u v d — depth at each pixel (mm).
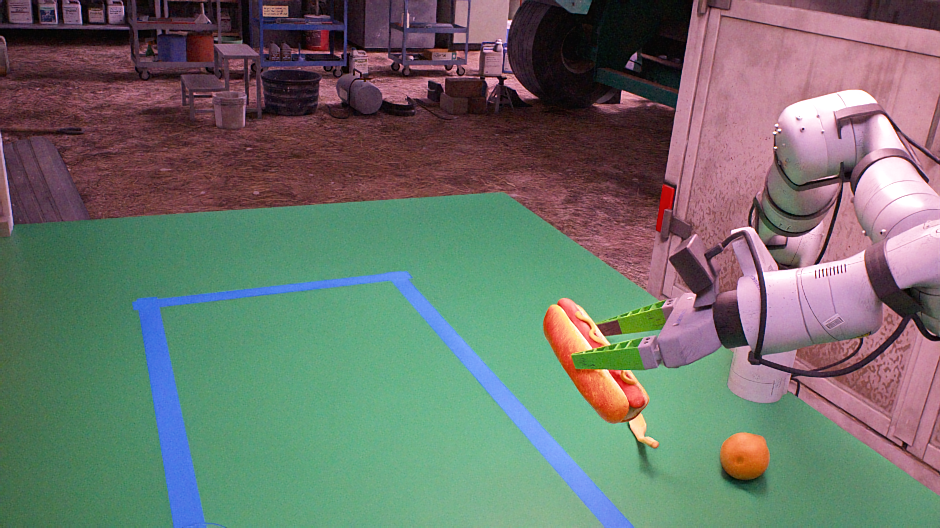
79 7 9205
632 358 793
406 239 2039
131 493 1111
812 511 1176
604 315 1720
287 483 1153
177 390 1349
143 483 1132
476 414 1345
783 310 744
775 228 1212
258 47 10044
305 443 1241
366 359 1484
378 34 10194
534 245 2062
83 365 1400
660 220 2774
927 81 1908
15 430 1221
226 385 1373
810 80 2199
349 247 1966
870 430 2141
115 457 1179
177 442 1221
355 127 6749
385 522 1093
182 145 5917
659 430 1339
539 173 5891
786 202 1101
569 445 1283
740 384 1447
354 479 1171
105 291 1662
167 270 1775
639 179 5926
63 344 1459
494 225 2175
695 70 2567
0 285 1654
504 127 7102
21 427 1229
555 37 7624
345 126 6756
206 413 1295
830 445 1333
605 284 1869
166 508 1089
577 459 1251
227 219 2080
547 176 5816
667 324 801
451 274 1860
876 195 799
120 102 6980
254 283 1745
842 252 2166
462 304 1721
